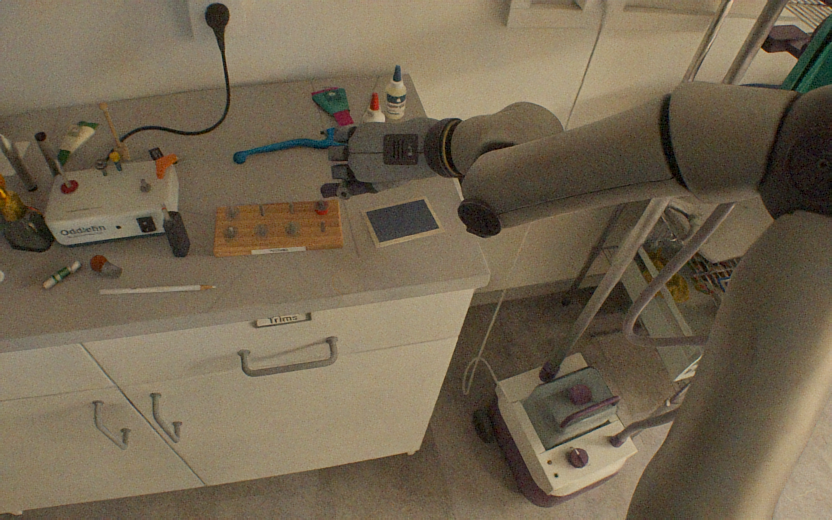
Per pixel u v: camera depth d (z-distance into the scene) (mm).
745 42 616
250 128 849
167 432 829
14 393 710
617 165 357
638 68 1097
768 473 294
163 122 845
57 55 787
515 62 1023
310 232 709
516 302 1777
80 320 612
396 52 949
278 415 966
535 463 1246
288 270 685
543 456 1246
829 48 403
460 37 951
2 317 602
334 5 848
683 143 309
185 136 827
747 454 294
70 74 819
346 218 747
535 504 1313
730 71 649
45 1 716
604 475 1262
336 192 655
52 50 778
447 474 1411
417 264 709
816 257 254
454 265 713
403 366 911
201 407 872
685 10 986
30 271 647
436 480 1398
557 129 503
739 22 1011
